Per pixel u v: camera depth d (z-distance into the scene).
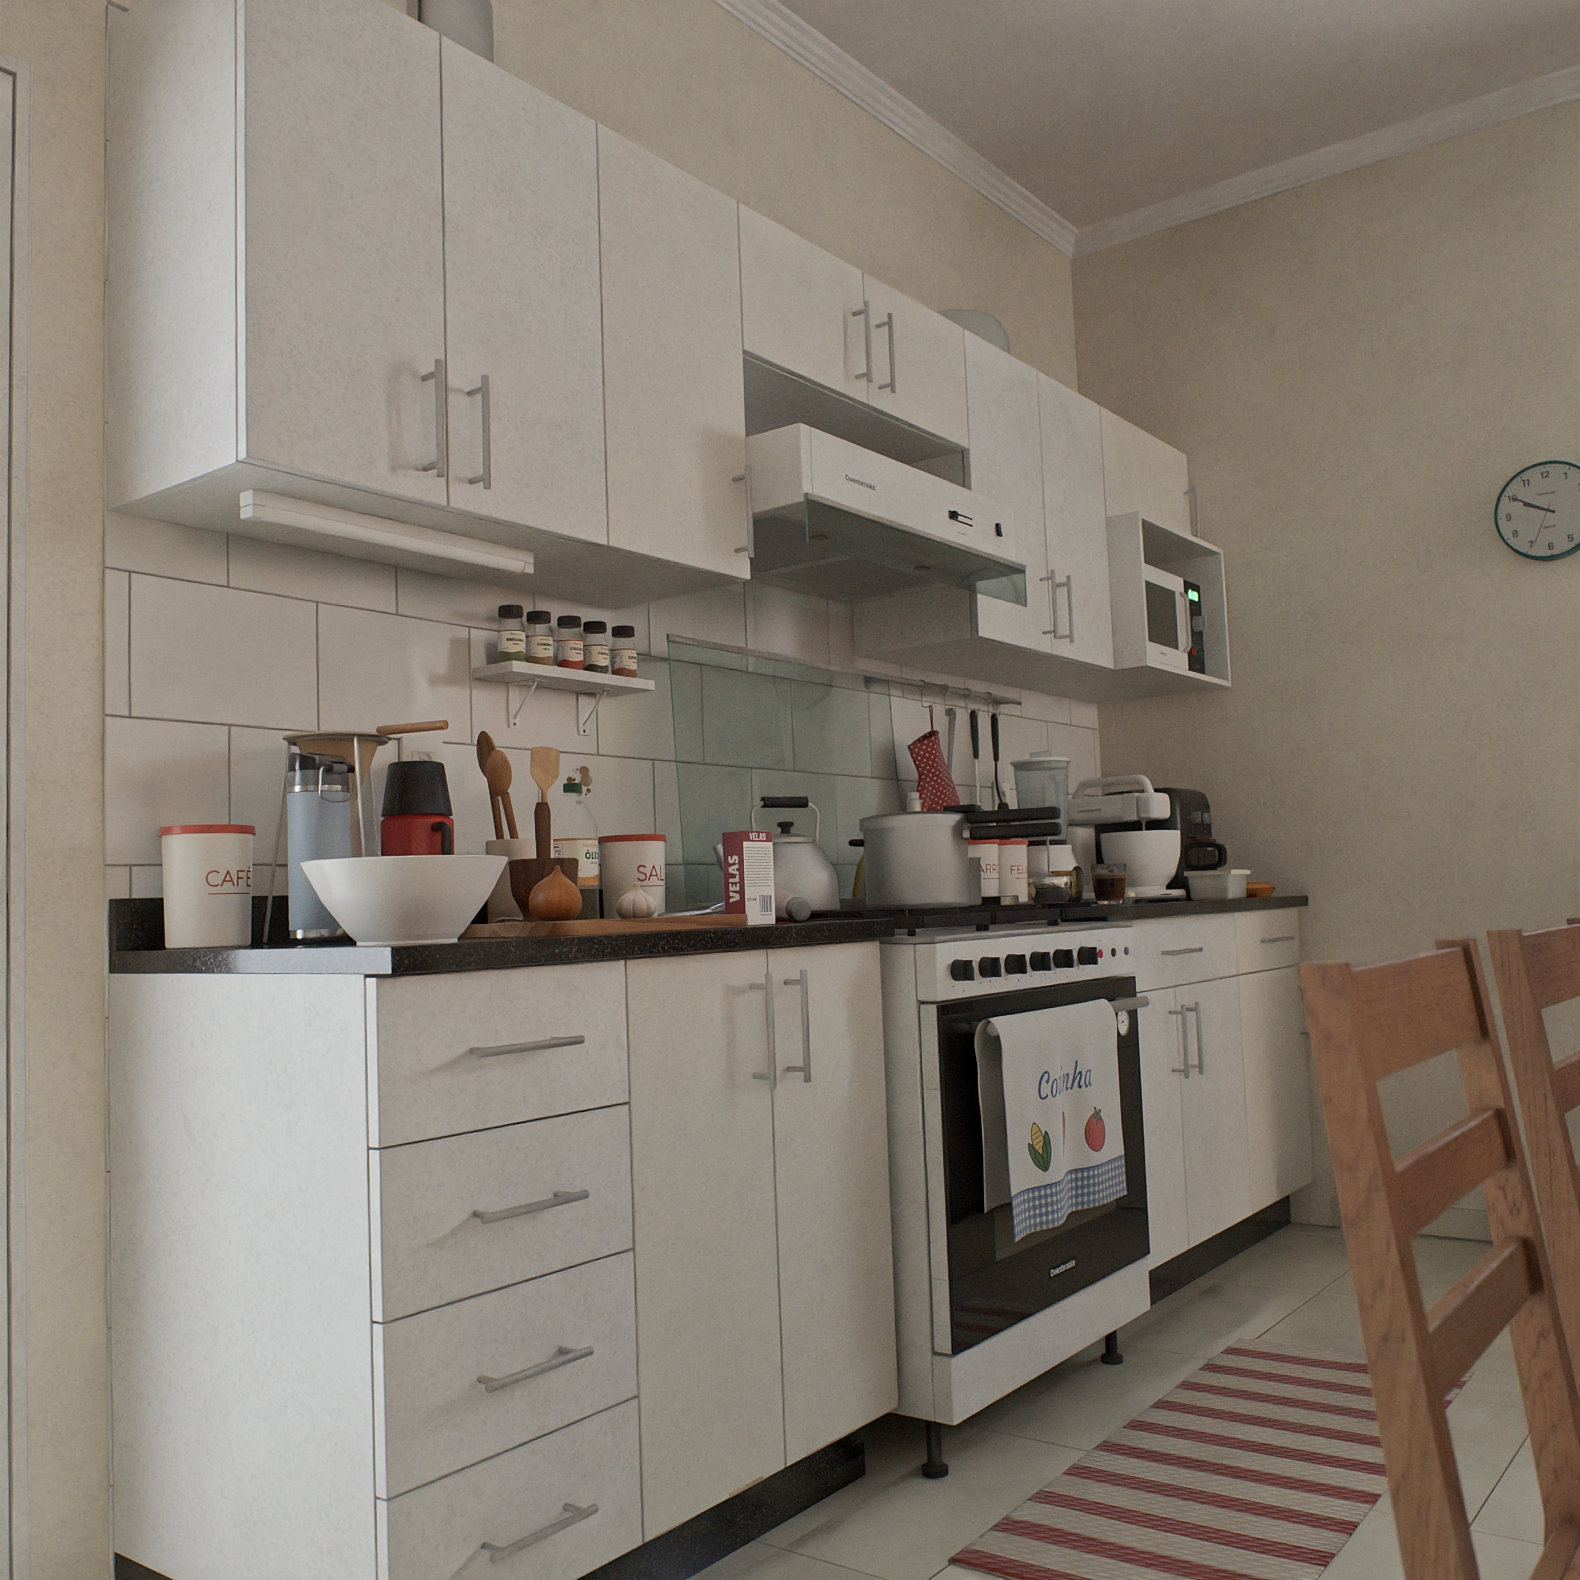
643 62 2.988
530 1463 1.725
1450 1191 1.020
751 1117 2.099
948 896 2.736
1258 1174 3.664
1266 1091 3.751
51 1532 1.841
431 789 2.224
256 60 1.849
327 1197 1.641
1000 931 2.524
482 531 2.184
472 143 2.135
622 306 2.370
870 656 3.434
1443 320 3.882
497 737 2.529
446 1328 1.643
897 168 3.765
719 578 2.558
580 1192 1.772
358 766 2.036
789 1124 2.167
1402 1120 3.873
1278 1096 3.818
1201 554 4.203
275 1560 1.677
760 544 2.845
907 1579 1.999
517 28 2.706
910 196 3.807
